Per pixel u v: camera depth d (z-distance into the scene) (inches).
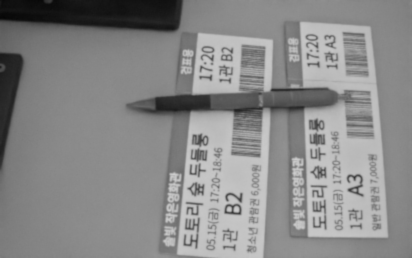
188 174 17.23
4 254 16.29
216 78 18.33
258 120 17.88
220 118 17.87
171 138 17.61
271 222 16.82
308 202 17.01
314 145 17.64
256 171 17.31
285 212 16.94
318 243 16.63
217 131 17.72
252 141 17.63
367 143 17.70
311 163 17.43
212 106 17.69
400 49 18.94
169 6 18.70
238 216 16.82
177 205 16.90
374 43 18.99
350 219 16.86
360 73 18.53
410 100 18.30
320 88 18.04
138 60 18.54
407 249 16.61
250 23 19.11
